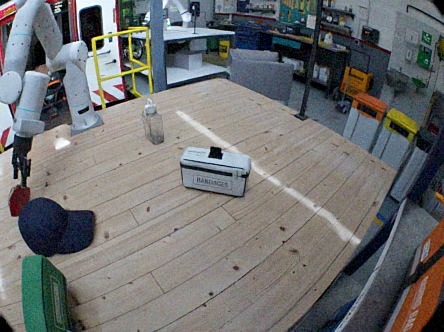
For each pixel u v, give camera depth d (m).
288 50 4.204
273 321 0.376
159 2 1.986
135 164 0.774
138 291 0.421
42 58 4.006
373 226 1.394
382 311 0.211
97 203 0.619
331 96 3.548
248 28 4.207
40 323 0.198
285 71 2.228
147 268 0.472
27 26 0.426
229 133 0.955
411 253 0.283
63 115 2.729
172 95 1.282
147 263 0.483
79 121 0.936
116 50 2.625
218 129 0.979
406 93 2.591
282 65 2.189
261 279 0.462
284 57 4.058
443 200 0.197
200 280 0.459
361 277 1.076
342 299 0.570
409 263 0.267
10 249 0.416
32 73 0.452
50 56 0.708
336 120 2.780
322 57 3.671
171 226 0.577
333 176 0.753
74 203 0.607
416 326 0.100
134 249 0.510
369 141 1.688
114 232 0.544
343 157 0.850
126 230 0.554
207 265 0.491
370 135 1.660
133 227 0.564
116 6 2.272
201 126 0.995
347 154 0.868
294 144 0.909
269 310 0.398
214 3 5.091
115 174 0.727
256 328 0.365
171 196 0.663
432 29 1.618
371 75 2.847
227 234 0.564
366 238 1.315
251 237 0.558
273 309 0.399
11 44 0.405
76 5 1.942
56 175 0.701
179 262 0.493
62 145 0.858
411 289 0.182
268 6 3.877
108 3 2.153
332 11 3.019
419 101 2.425
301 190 0.697
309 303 0.402
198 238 0.552
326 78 3.396
